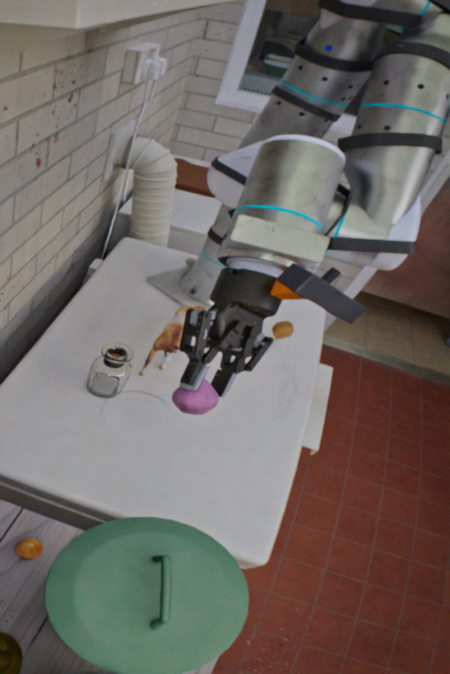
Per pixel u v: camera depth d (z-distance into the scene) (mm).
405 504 1521
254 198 498
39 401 874
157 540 480
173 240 1348
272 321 1034
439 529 1439
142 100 1114
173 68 1229
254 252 488
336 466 1648
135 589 435
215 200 1424
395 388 1915
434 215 1658
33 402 872
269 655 1184
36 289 1107
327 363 2018
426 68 421
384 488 1573
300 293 421
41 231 948
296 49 545
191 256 1200
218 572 454
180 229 1308
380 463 1650
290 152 475
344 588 1318
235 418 848
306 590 1323
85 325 1013
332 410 1833
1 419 845
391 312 2281
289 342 988
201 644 402
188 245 1340
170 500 736
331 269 430
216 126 1543
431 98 435
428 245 1771
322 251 453
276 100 622
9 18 209
